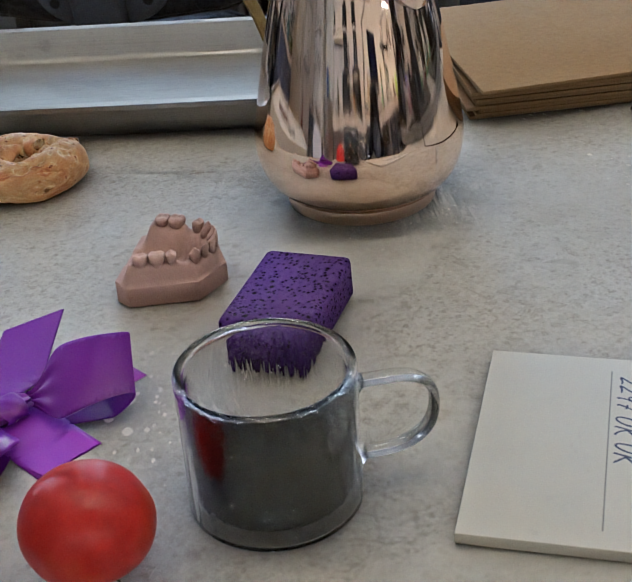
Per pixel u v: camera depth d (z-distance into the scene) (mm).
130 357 644
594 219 799
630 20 1044
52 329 721
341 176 772
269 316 666
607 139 907
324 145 767
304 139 772
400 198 790
